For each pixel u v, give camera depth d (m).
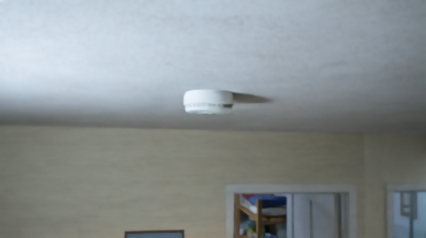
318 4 0.272
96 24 0.324
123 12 0.294
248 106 0.932
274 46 0.385
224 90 0.679
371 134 2.377
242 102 0.853
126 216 2.066
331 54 0.415
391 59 0.431
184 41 0.371
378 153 2.375
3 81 0.615
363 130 1.977
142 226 2.077
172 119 1.402
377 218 2.340
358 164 2.344
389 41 0.360
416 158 2.425
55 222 1.996
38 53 0.427
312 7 0.278
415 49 0.384
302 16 0.298
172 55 0.428
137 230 2.070
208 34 0.347
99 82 0.617
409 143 2.423
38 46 0.397
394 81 0.568
